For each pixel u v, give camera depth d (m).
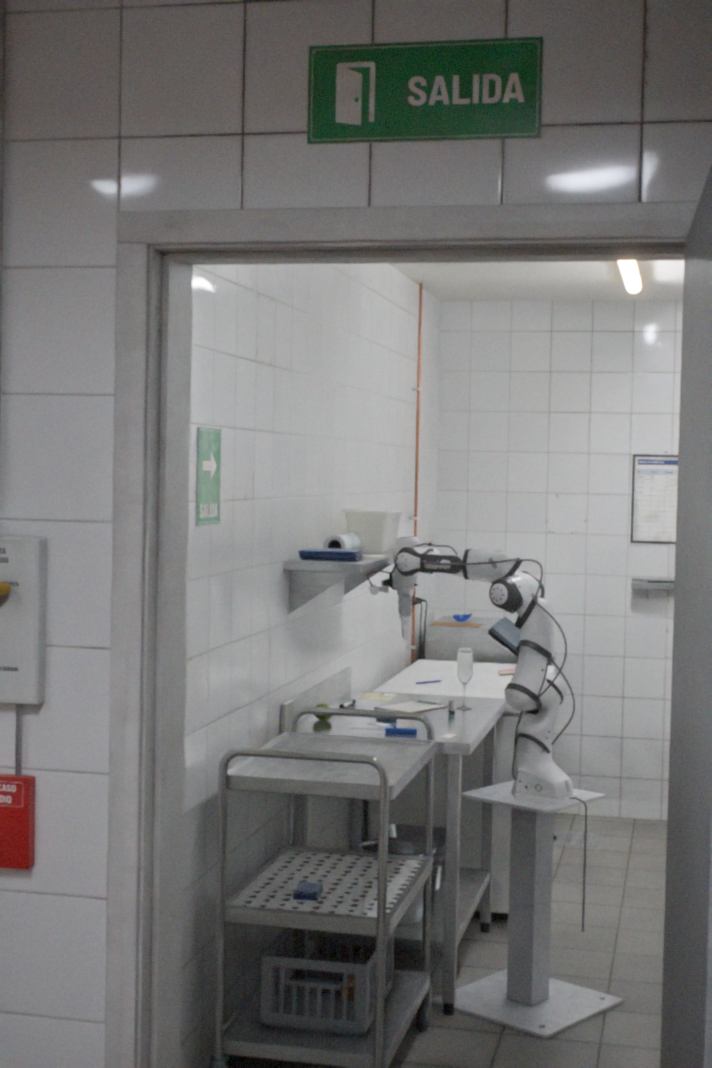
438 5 2.280
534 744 4.833
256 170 2.351
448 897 4.776
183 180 2.377
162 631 2.457
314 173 2.331
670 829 2.135
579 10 2.235
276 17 2.335
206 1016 4.184
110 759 2.422
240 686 4.413
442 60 2.278
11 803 2.444
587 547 7.612
